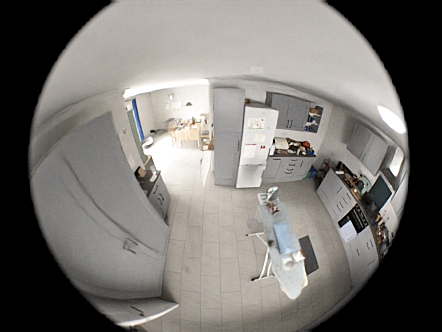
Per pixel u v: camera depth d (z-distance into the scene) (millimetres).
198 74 1297
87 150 414
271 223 1125
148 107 5079
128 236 704
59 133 287
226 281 1138
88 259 197
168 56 409
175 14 98
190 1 61
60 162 189
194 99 5499
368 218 636
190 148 4321
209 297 902
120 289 283
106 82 436
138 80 871
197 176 3081
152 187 1559
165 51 330
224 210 2254
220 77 1797
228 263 1395
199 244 1665
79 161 346
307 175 2819
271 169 2525
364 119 1000
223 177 2620
